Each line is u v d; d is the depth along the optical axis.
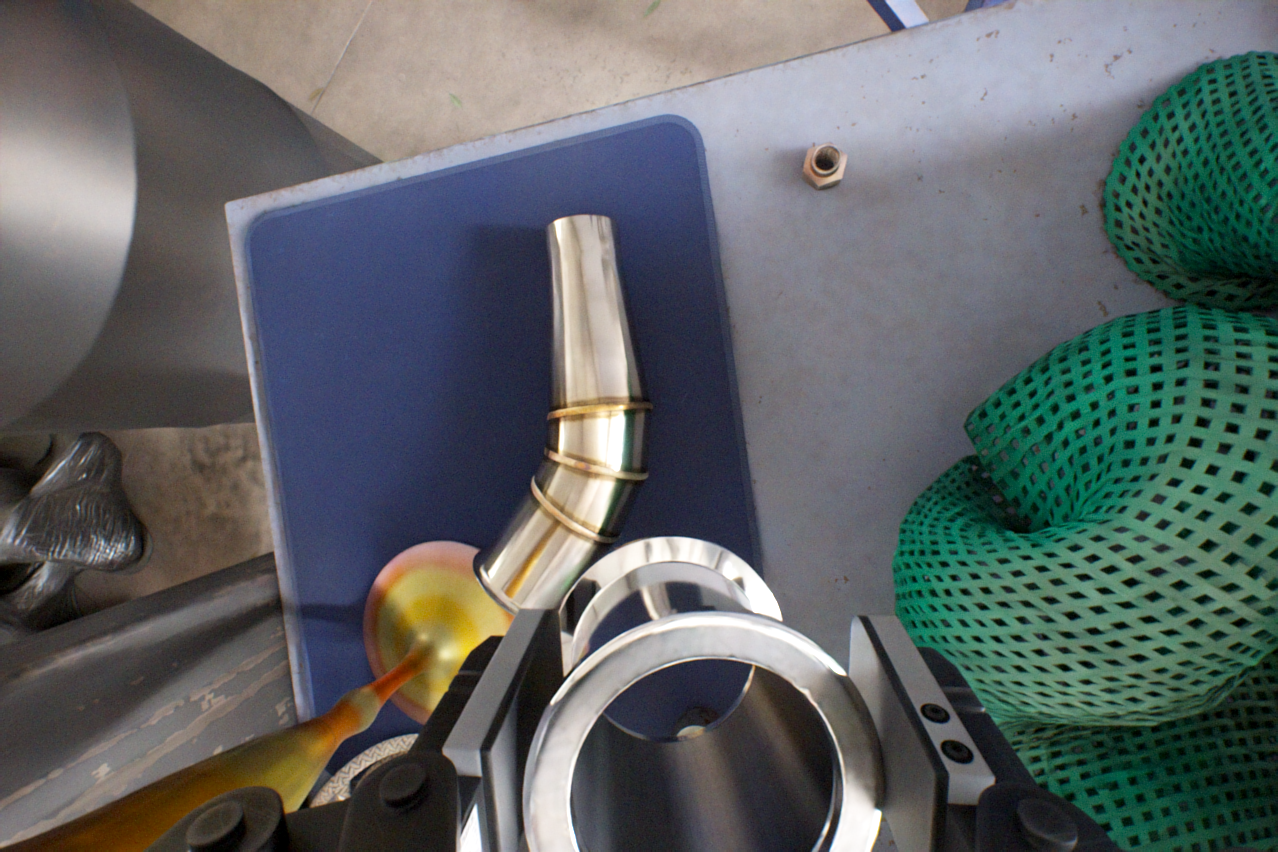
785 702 0.112
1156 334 0.190
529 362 0.319
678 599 0.105
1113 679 0.261
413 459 0.336
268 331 0.353
